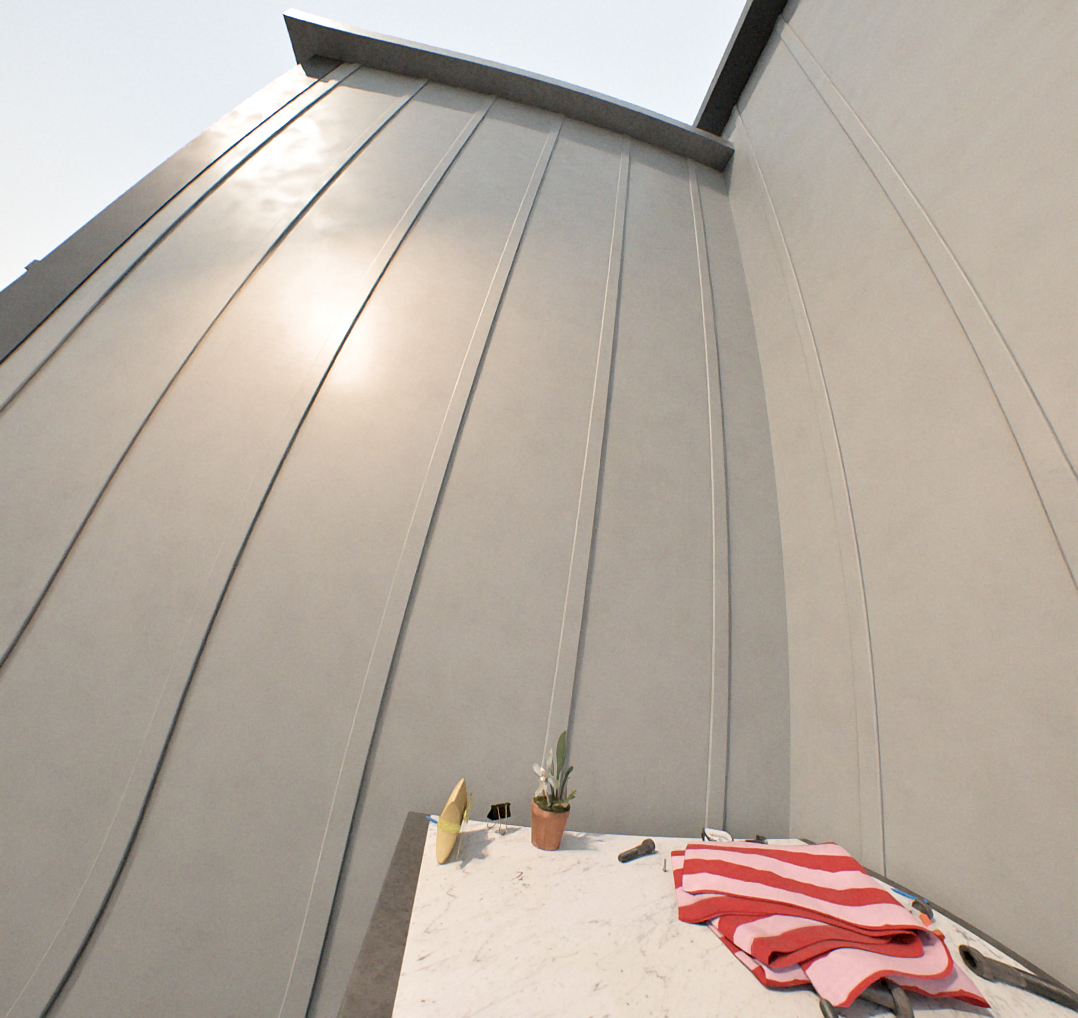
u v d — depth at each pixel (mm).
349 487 670
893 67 663
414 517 667
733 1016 207
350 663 571
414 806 519
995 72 488
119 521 567
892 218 629
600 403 839
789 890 320
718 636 697
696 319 1032
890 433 593
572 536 720
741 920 288
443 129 1186
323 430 698
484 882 335
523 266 971
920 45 614
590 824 553
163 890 417
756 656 705
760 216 1133
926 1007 232
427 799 526
